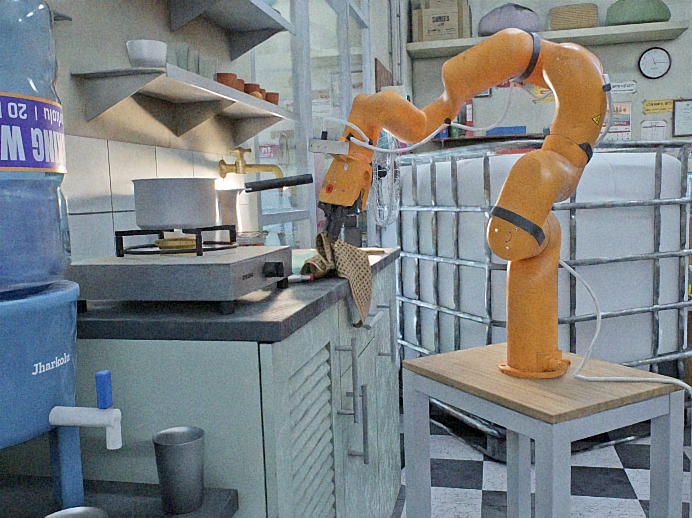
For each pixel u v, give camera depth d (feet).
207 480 3.181
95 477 3.314
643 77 20.197
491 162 8.235
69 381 2.624
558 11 19.362
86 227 4.288
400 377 10.972
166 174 5.341
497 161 8.135
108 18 4.594
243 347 3.066
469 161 8.816
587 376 4.017
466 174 8.577
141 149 4.966
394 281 6.759
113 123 4.642
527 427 3.534
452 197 8.687
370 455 5.389
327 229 4.558
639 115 20.337
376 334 5.712
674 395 3.829
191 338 3.117
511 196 3.769
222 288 3.190
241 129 6.778
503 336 8.099
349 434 4.630
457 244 8.746
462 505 7.111
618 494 7.243
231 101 5.436
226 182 6.534
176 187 3.502
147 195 3.522
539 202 3.686
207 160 6.106
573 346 8.172
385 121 4.348
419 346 9.789
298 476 3.508
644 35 19.291
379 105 4.336
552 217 4.030
